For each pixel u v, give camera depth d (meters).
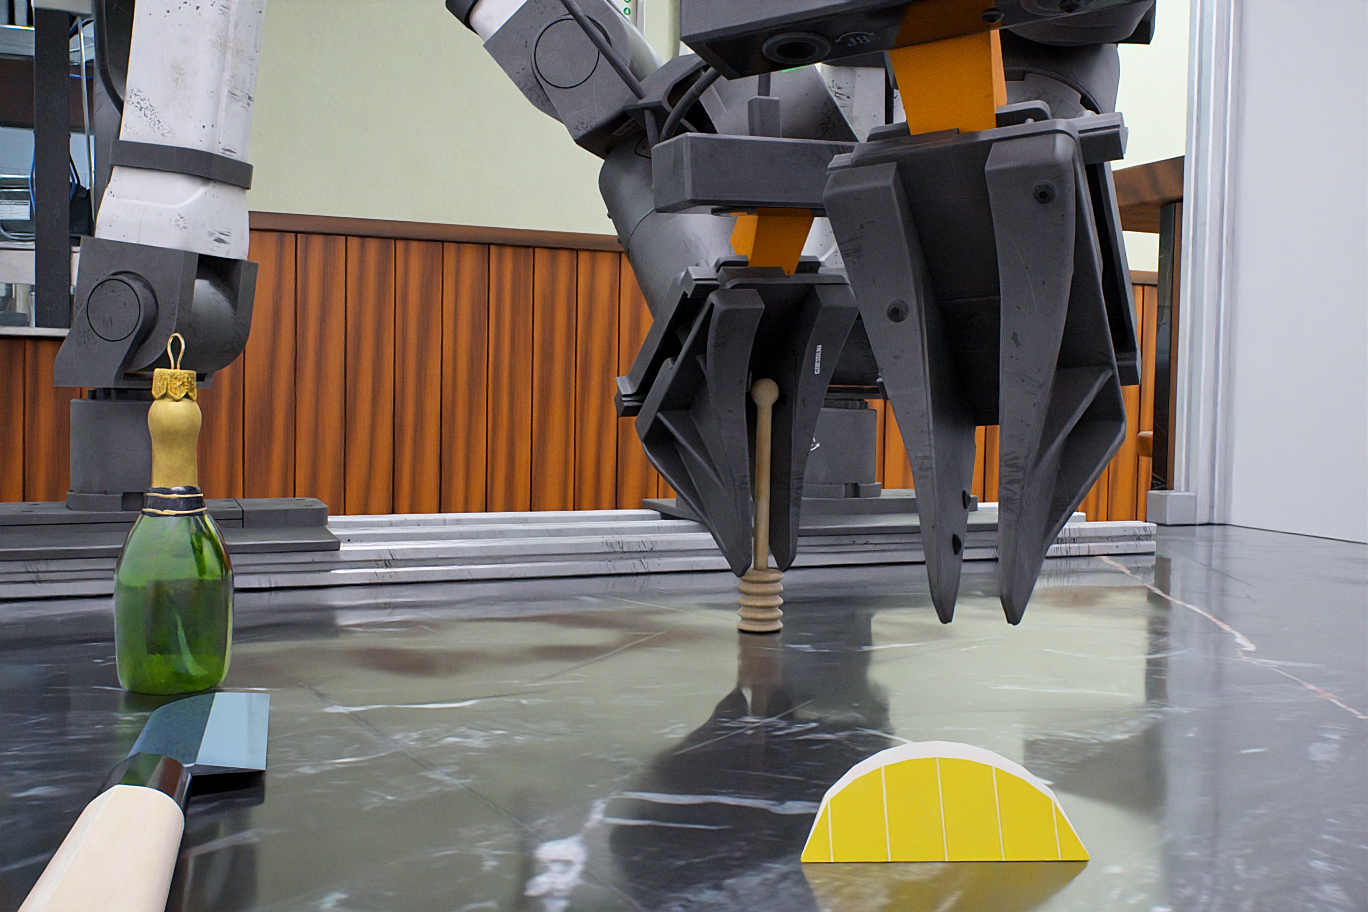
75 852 0.230
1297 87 1.019
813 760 0.369
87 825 0.248
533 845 0.297
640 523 0.813
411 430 2.601
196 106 0.662
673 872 0.282
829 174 0.364
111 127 2.363
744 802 0.331
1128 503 3.321
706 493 0.573
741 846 0.299
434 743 0.380
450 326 2.622
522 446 2.692
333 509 2.549
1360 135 0.965
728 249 0.572
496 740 0.384
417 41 2.581
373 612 0.596
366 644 0.522
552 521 0.863
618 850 0.295
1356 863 0.295
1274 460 1.040
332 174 2.530
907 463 3.056
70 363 0.666
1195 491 1.080
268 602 0.618
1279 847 0.305
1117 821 0.321
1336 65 0.985
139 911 0.213
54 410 2.349
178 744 0.347
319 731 0.391
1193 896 0.274
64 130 2.435
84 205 2.636
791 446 0.559
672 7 2.787
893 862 0.290
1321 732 0.411
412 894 0.267
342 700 0.430
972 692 0.457
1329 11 0.991
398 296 2.578
